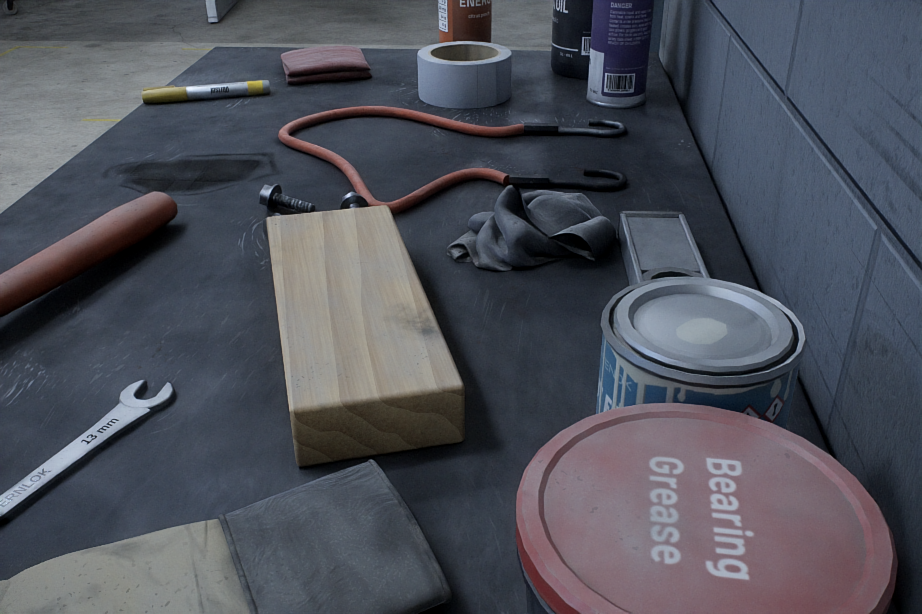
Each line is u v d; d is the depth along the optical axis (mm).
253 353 554
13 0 5632
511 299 610
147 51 4828
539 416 496
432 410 460
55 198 769
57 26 5364
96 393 518
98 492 444
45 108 3963
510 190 647
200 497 441
